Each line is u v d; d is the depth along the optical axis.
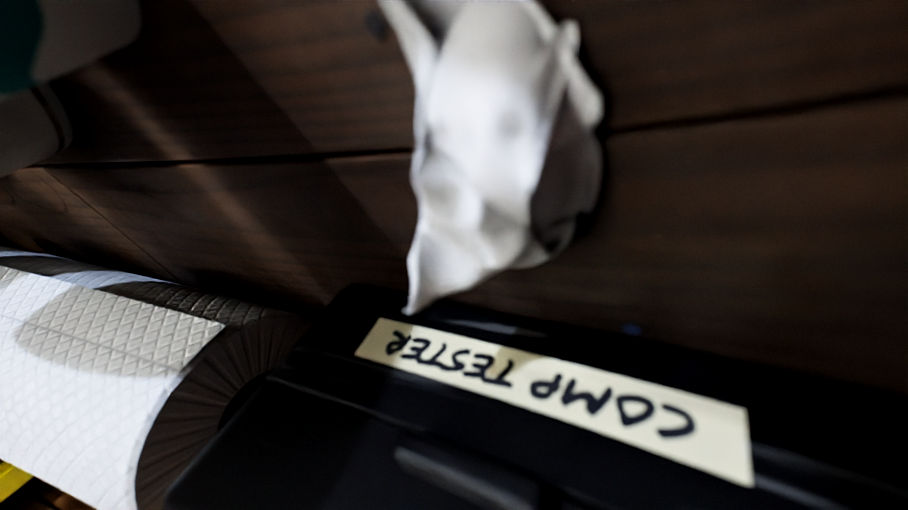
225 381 0.203
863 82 0.075
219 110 0.150
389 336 0.163
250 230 0.205
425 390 0.141
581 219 0.115
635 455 0.113
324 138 0.137
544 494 0.103
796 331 0.114
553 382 0.132
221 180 0.182
